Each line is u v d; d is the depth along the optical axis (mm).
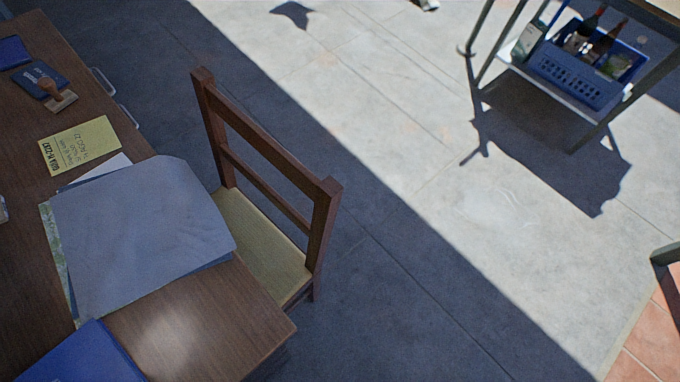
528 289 1453
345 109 1852
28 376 518
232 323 596
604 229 1623
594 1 2552
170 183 709
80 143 742
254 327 596
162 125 1706
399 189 1639
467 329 1355
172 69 1890
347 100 1884
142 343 570
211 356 569
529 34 1695
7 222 649
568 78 1668
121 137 760
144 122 1706
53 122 764
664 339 1399
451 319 1372
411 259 1476
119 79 1826
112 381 523
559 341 1362
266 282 928
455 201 1632
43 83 723
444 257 1492
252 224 1005
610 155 1845
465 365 1293
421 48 2141
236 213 1018
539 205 1658
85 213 664
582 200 1692
